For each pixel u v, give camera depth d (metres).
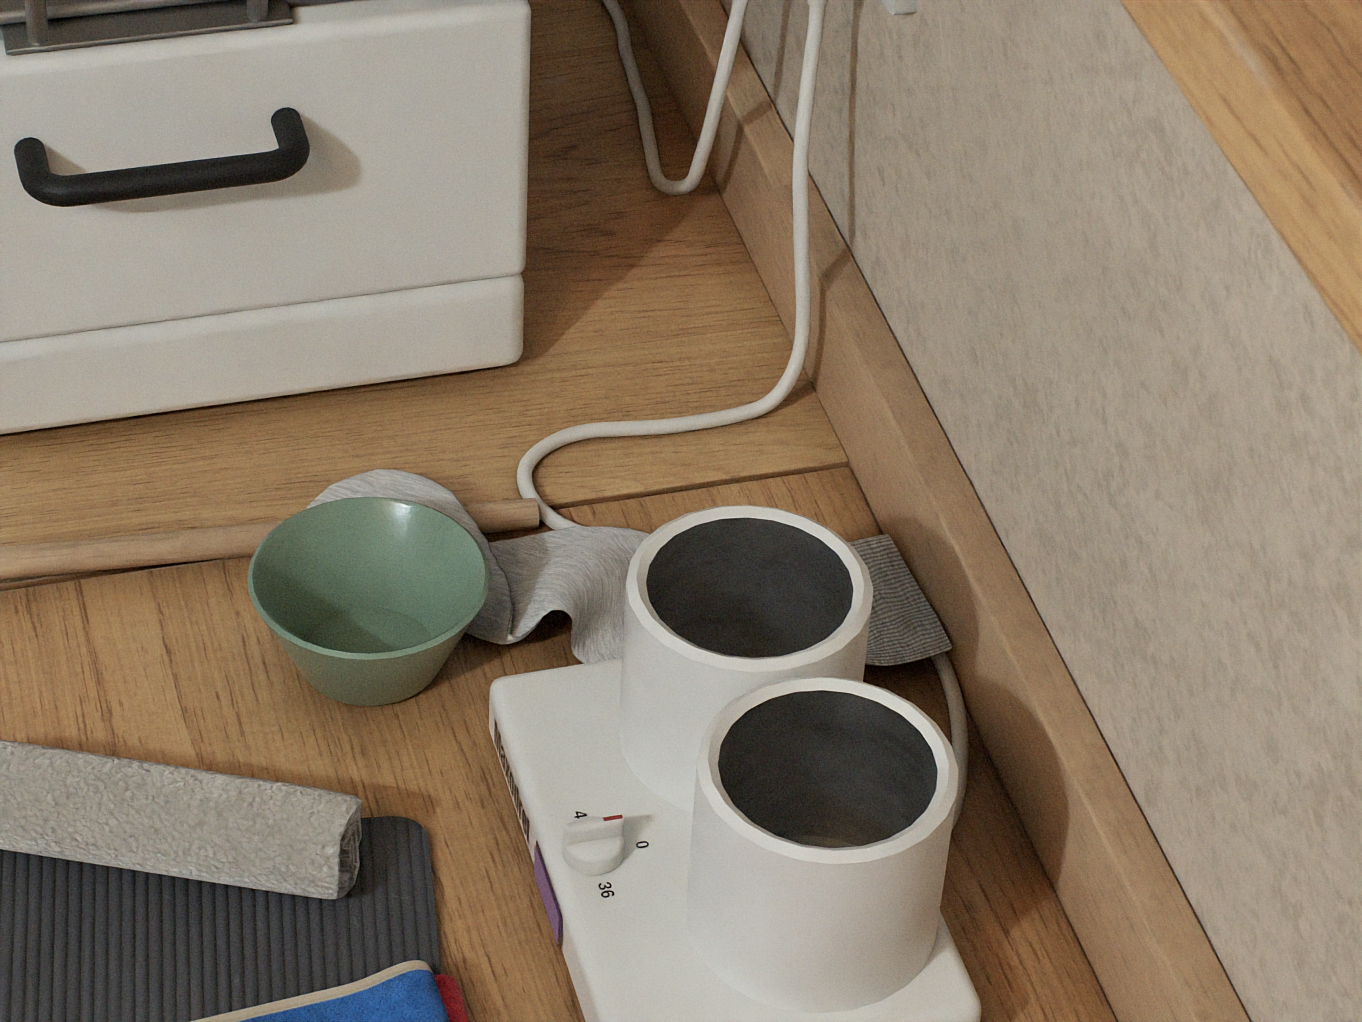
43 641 1.292
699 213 1.523
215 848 1.169
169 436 1.388
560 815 1.193
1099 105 1.118
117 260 1.327
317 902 1.191
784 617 1.233
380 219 1.348
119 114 1.282
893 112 1.333
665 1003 1.129
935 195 1.298
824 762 1.163
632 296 1.474
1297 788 1.039
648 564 1.184
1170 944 1.126
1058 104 1.155
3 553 1.300
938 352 1.322
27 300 1.328
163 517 1.350
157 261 1.332
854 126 1.387
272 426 1.396
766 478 1.389
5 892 1.188
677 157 1.555
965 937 1.197
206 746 1.253
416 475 1.341
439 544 1.290
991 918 1.205
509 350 1.412
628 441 1.398
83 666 1.283
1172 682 1.129
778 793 1.170
